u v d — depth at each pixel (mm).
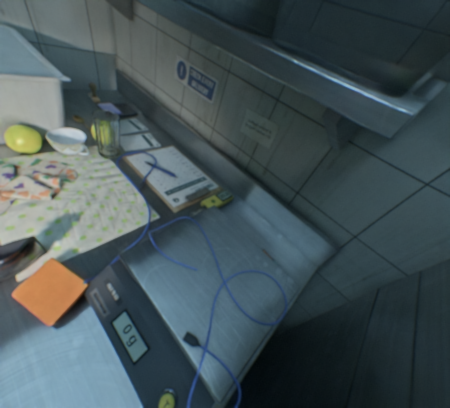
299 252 671
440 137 396
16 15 790
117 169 700
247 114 657
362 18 409
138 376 334
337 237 603
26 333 366
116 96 1068
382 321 385
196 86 761
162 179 722
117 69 1059
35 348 356
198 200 701
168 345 349
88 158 698
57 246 475
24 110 612
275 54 287
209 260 460
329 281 678
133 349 346
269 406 479
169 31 754
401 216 479
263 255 512
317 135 538
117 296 386
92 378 349
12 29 744
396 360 301
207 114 777
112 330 365
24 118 625
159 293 383
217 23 330
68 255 468
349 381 340
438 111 386
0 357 341
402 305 377
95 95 963
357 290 622
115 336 361
